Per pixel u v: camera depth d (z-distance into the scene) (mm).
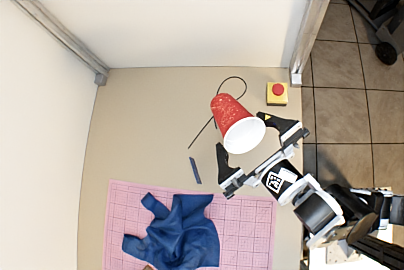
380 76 1674
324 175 1493
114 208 770
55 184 662
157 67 924
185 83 897
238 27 675
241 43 755
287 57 824
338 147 1540
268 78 887
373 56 1725
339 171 1495
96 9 581
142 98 888
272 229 734
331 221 311
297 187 340
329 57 1734
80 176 800
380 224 419
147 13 613
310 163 1521
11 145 492
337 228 300
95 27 661
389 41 1564
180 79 903
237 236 732
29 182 550
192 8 599
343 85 1665
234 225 743
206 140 831
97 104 892
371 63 1708
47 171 630
